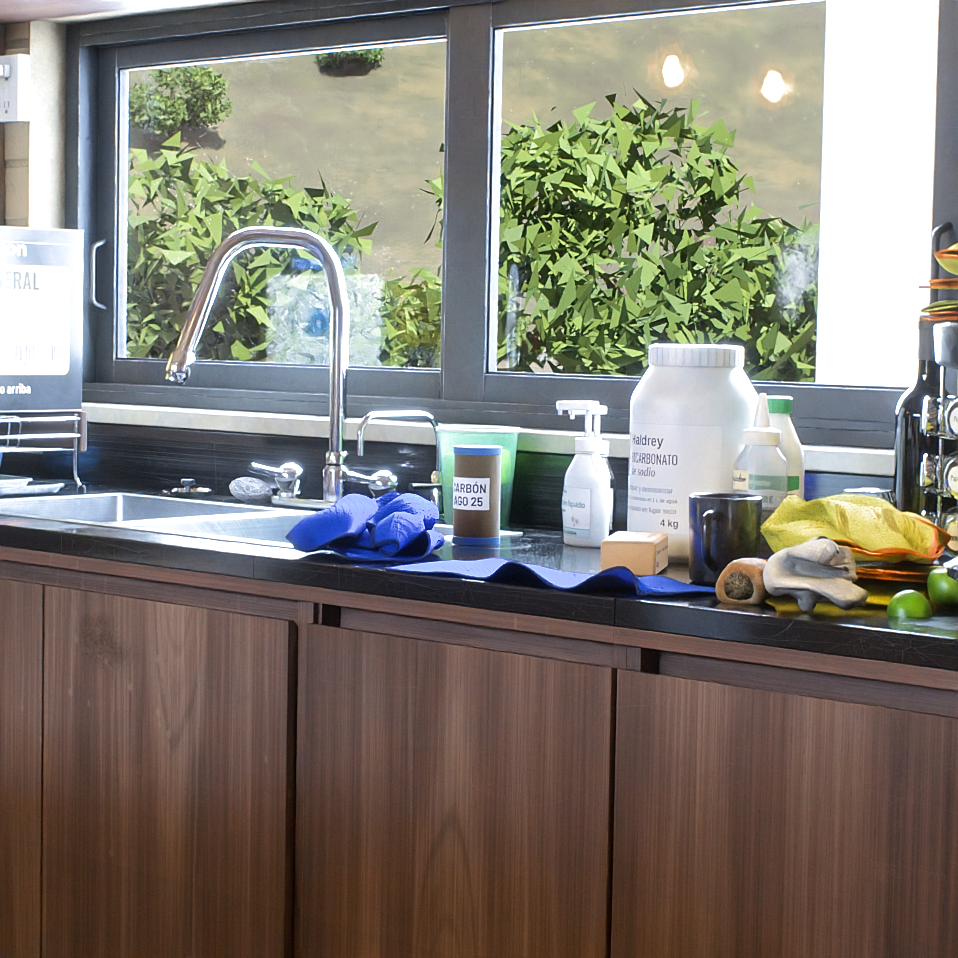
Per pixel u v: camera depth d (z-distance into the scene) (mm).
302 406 3747
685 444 2760
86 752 3016
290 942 2778
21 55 4066
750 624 2290
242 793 2812
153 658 2917
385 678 2639
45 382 3627
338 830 2700
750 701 2293
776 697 2272
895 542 2389
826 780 2235
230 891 2833
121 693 2963
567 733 2456
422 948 2613
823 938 2244
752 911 2300
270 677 2770
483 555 2823
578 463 2963
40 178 4110
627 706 2400
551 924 2481
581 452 2964
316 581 2710
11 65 4077
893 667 2180
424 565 2670
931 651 2151
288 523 3343
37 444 3737
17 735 3117
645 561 2606
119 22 4028
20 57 4065
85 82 4119
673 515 2769
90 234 4147
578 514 2952
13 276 3571
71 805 3042
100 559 2984
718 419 2759
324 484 3435
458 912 2573
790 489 2715
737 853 2310
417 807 2611
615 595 2427
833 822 2232
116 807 2978
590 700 2433
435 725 2588
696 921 2348
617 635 2405
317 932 2730
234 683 2815
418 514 2760
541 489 3276
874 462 2896
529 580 2554
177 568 2881
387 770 2641
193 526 3212
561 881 2469
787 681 2326
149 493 3727
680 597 2420
